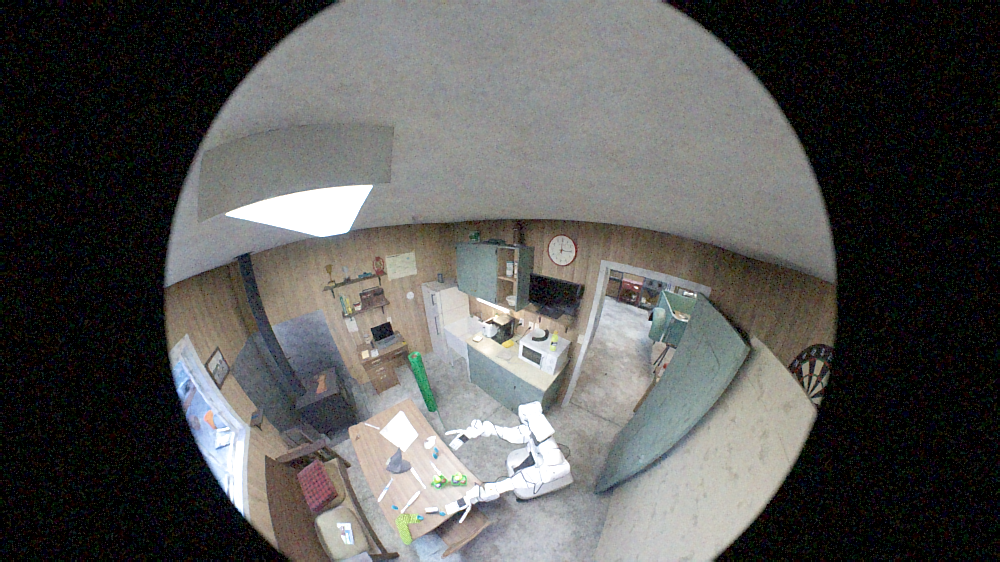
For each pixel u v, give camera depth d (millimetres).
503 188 492
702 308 800
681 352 973
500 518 901
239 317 660
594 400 2271
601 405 2164
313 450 742
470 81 78
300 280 1396
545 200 661
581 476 1259
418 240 2598
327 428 1231
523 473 790
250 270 609
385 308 2460
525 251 1808
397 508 553
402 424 1239
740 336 337
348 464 1046
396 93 74
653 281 4819
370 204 533
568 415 2084
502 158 258
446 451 1076
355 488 848
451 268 3198
